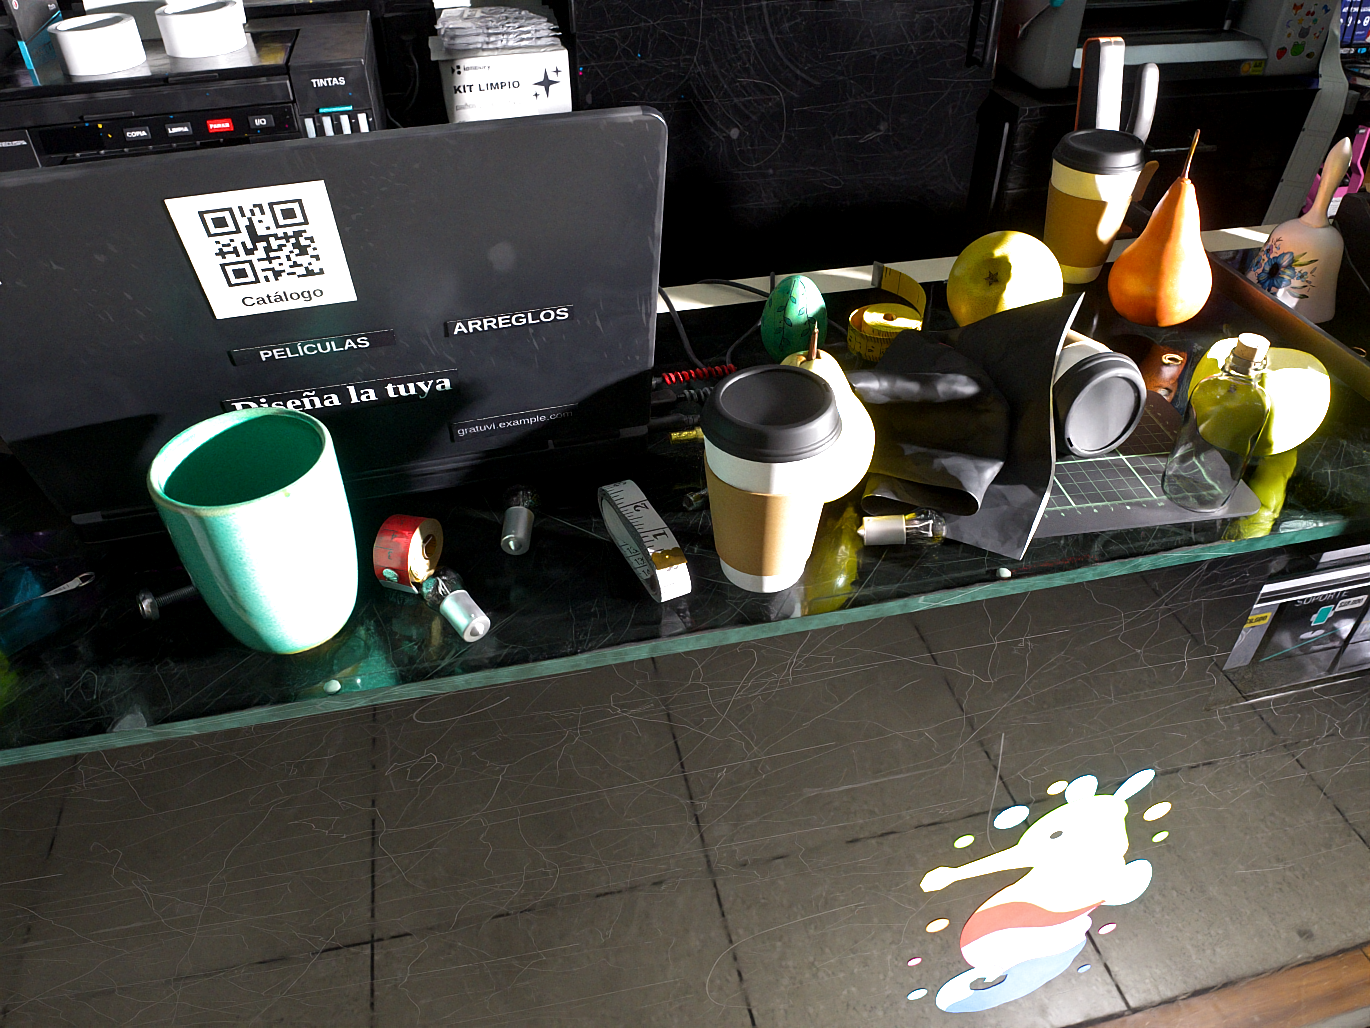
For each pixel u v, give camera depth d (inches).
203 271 16.58
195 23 47.70
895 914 29.58
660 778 22.71
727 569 20.13
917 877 28.43
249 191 15.58
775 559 19.25
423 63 60.87
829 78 59.24
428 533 20.29
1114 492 22.48
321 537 17.53
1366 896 38.07
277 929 23.15
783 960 29.83
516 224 17.47
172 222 15.70
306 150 15.28
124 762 18.70
